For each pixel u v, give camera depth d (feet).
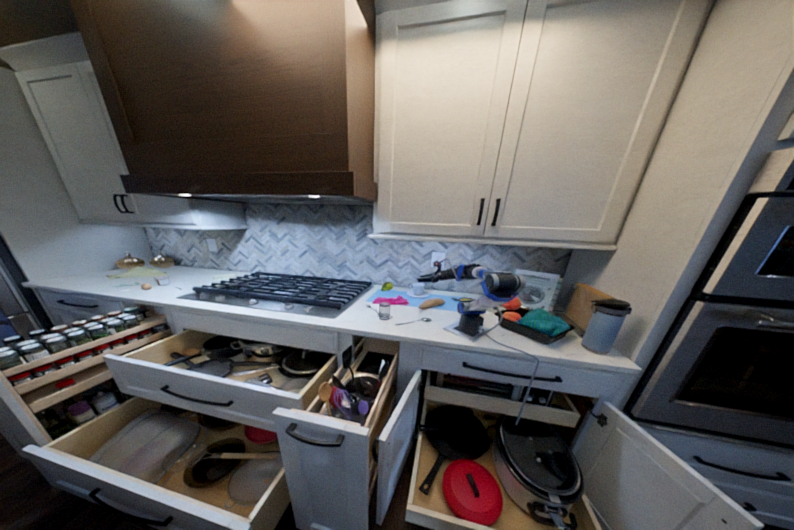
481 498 2.511
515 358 2.679
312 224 4.869
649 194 2.531
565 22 2.340
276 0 2.195
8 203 4.149
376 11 2.658
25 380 2.715
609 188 2.729
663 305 2.196
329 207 4.648
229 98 2.614
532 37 2.411
